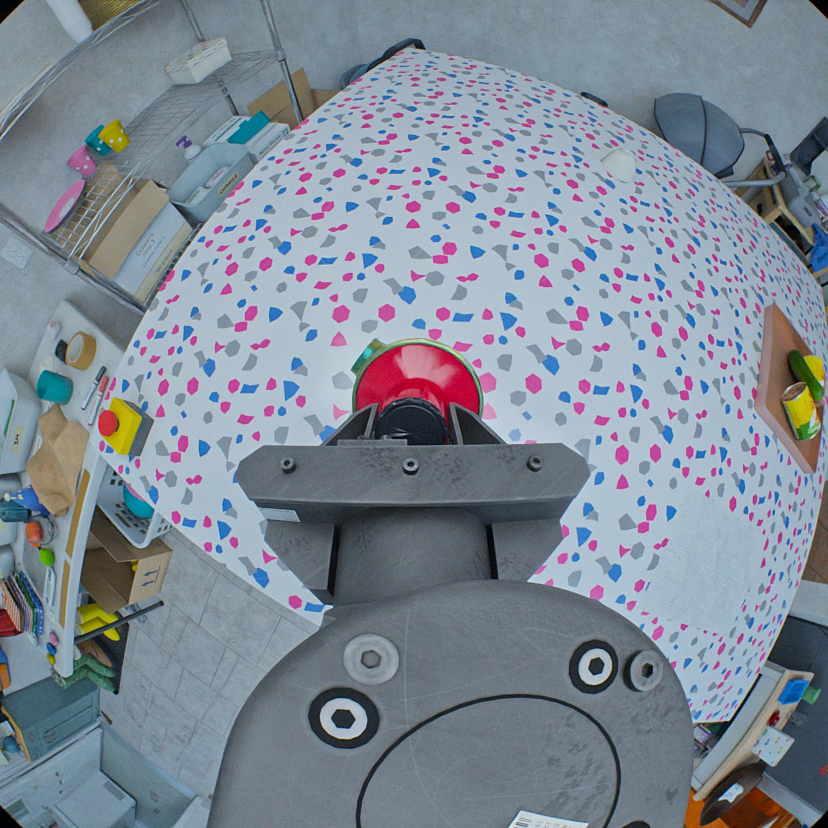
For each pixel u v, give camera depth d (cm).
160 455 45.1
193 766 103.4
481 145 54.0
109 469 113.1
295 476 10.2
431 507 11.2
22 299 54.6
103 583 98.8
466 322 47.8
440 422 15.4
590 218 51.1
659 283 49.1
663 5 34.7
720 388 46.1
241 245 50.6
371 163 53.2
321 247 50.1
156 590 120.5
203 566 127.4
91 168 50.8
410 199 51.5
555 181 52.5
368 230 50.5
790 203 56.6
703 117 54.5
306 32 84.5
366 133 54.9
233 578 126.8
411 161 53.1
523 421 45.5
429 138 54.4
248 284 49.3
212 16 46.2
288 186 52.7
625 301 48.4
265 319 48.2
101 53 26.6
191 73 52.4
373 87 58.4
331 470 10.3
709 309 48.5
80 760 65.1
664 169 54.7
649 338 47.4
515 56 97.7
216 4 42.3
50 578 53.8
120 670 112.1
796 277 51.2
